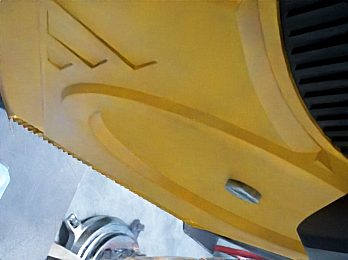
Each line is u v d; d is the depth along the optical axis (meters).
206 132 0.096
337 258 0.063
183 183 0.153
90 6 0.077
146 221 2.090
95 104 0.112
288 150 0.090
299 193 0.113
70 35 0.091
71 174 0.513
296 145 0.089
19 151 0.468
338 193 0.093
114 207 1.959
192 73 0.081
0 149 0.453
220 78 0.078
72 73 0.107
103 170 0.185
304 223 0.071
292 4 0.059
